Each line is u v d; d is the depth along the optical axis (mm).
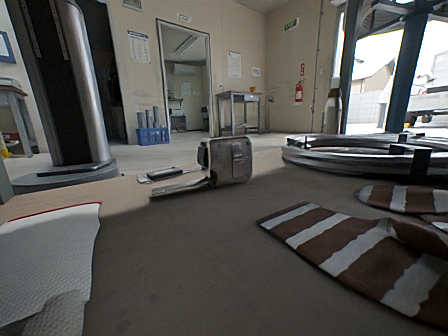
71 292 95
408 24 921
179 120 6827
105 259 133
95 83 782
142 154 1973
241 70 4128
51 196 265
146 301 100
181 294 103
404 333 83
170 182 305
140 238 156
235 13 3815
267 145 2250
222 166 261
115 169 748
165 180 317
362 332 84
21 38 652
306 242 137
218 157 256
